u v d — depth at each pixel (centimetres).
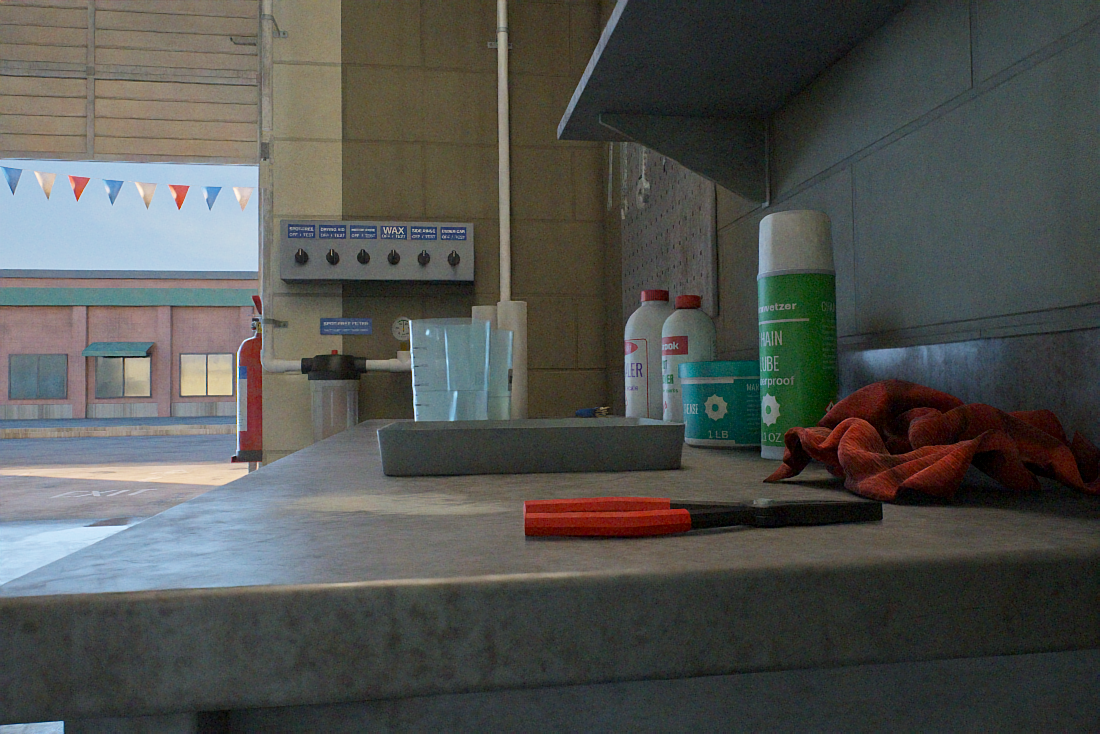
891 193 82.0
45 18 605.7
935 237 74.9
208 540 34.5
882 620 29.1
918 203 77.4
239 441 245.7
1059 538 32.4
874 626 29.0
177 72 617.6
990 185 67.5
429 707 33.3
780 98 103.9
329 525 38.0
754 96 103.1
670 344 98.0
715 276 131.4
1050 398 55.9
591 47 219.8
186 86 619.0
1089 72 57.3
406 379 209.0
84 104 607.5
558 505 37.9
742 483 52.3
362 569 28.5
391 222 201.0
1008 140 65.3
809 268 67.3
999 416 47.4
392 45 211.7
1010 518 37.4
